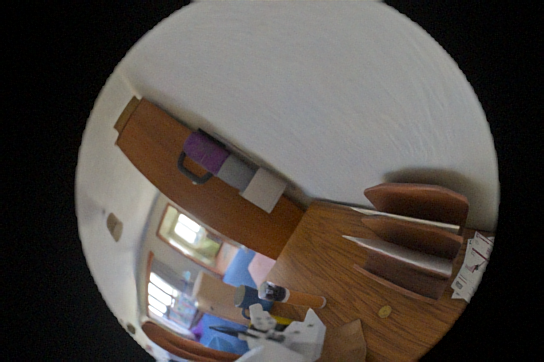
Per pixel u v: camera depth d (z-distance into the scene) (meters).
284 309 0.333
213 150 0.471
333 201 0.470
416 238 0.139
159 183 0.516
